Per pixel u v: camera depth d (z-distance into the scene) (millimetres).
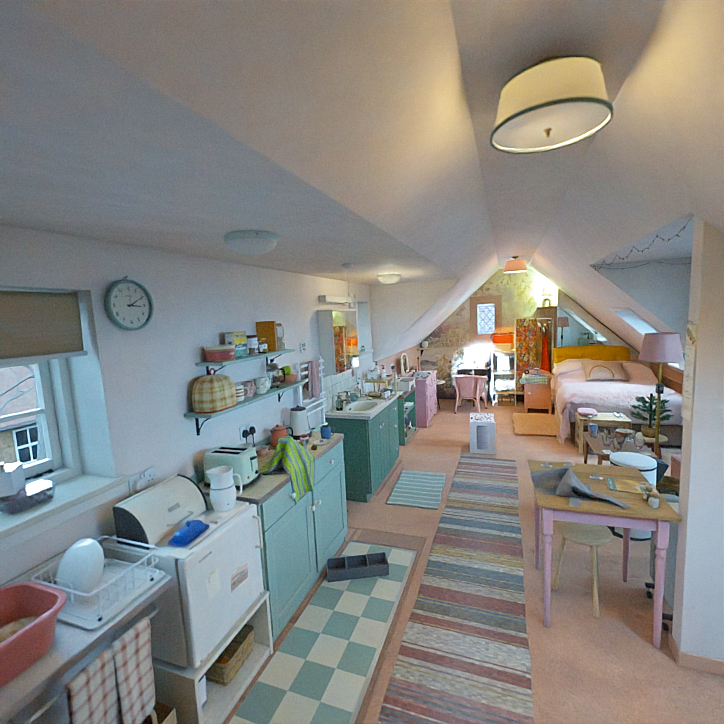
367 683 1925
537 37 1076
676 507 2254
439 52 1062
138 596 1426
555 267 5239
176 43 600
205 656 1650
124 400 1835
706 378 1764
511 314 7403
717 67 1024
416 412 6128
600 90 1090
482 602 2418
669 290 3632
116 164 922
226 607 1774
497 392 7258
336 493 2950
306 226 1642
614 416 4719
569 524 2407
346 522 3110
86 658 1666
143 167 947
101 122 729
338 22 769
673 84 1175
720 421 1766
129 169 955
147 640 1369
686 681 1861
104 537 1614
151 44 578
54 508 1522
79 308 1727
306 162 1035
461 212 2471
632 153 1643
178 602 1585
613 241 2740
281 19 685
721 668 1881
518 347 7175
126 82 613
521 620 2265
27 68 569
